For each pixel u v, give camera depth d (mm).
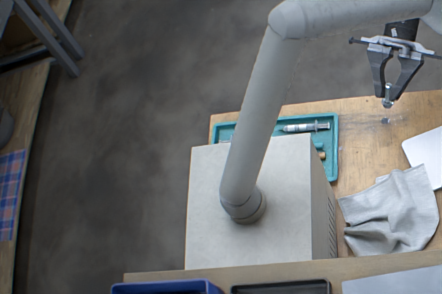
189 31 2240
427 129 1086
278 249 768
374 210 1033
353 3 594
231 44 2204
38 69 2016
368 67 2142
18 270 1896
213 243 773
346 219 1027
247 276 607
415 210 1010
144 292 590
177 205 1973
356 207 1028
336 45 2181
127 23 2283
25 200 2001
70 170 2038
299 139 823
